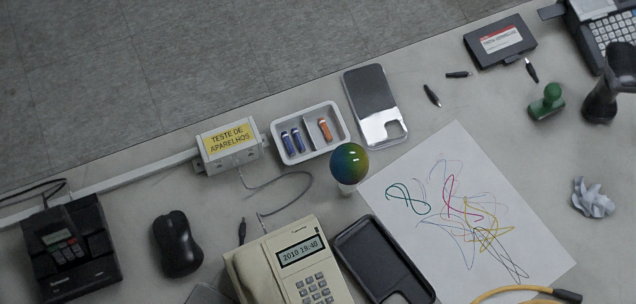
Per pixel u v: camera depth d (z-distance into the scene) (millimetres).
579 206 1372
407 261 1320
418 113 1450
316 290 1268
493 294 1307
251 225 1359
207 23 2427
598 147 1425
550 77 1484
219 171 1393
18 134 2267
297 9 2451
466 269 1329
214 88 2334
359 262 1328
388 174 1399
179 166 1403
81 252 1270
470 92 1469
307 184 1391
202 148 1365
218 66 2365
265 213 1368
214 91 2330
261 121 1441
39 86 2332
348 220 1364
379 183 1392
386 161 1410
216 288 1313
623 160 1415
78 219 1312
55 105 2306
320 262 1282
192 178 1394
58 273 1295
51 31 2411
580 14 1478
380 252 1335
